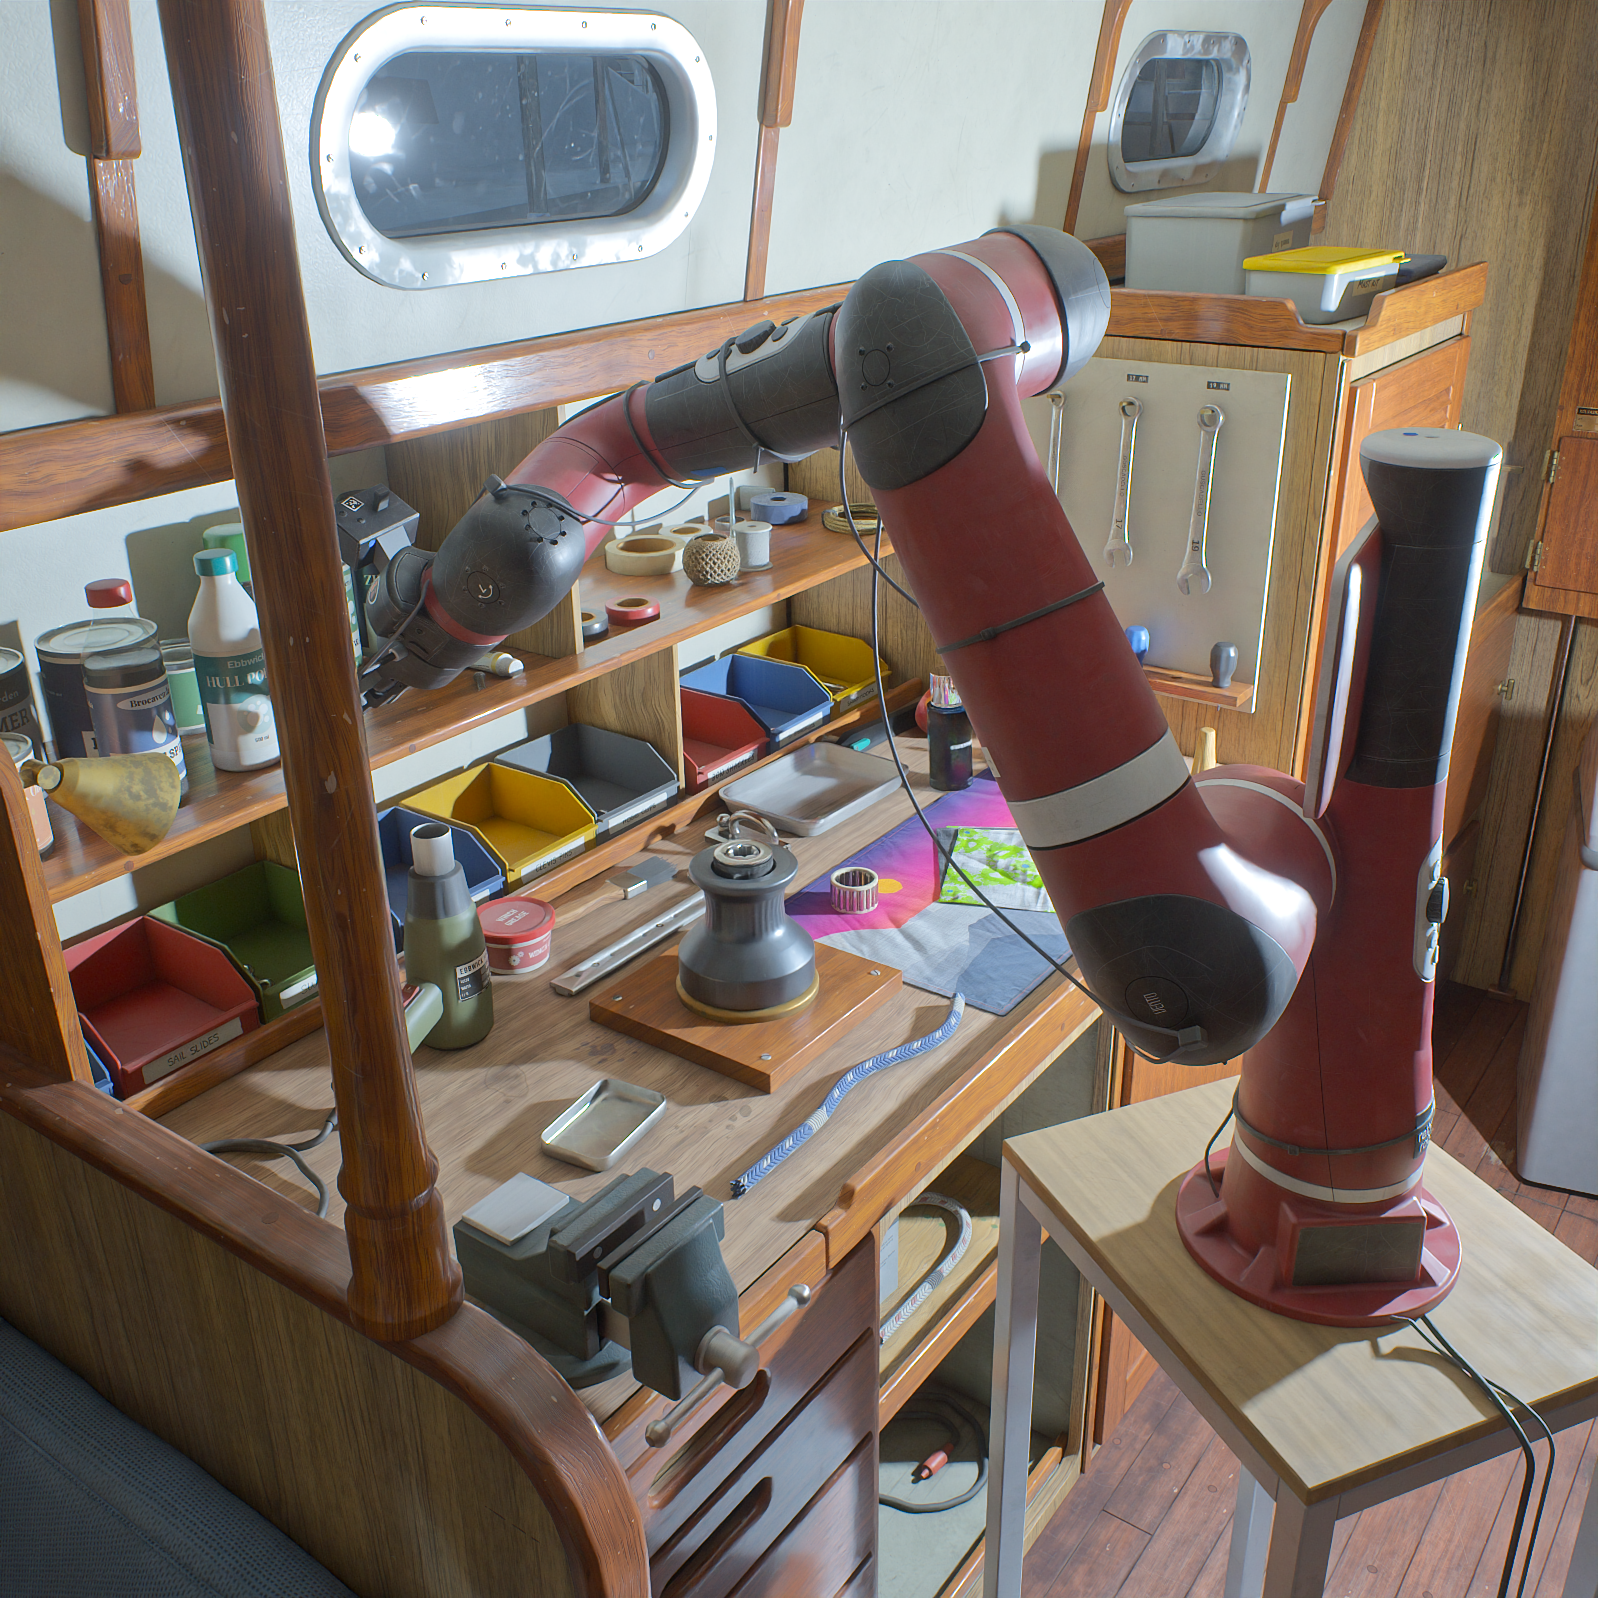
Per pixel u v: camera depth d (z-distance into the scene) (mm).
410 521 1284
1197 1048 924
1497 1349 1102
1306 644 1957
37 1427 1059
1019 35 1862
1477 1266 1179
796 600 2410
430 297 1289
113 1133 970
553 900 1757
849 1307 1304
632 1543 797
